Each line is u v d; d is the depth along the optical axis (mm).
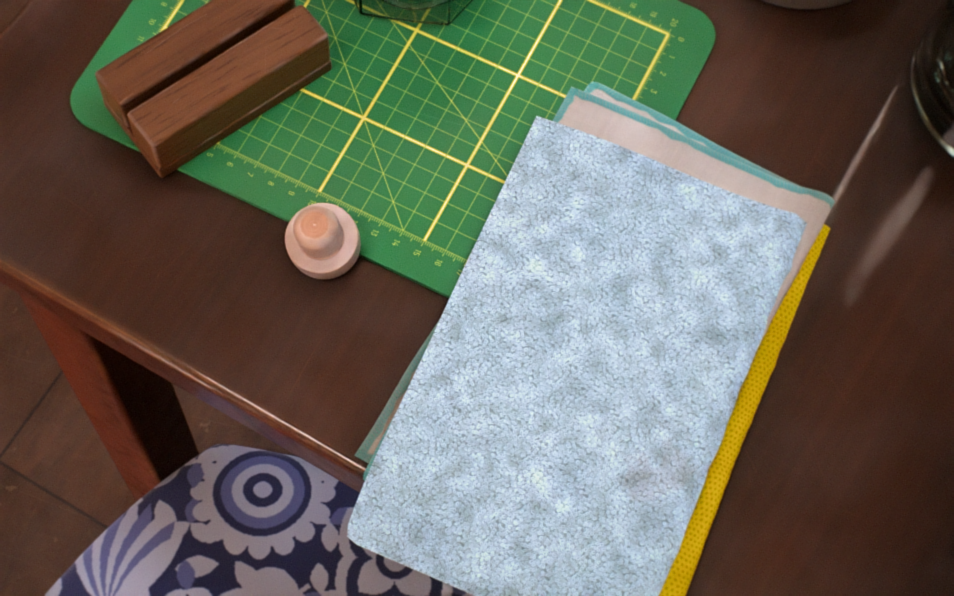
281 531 865
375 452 655
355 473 657
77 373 916
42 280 686
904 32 735
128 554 866
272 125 712
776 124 717
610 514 636
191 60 690
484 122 713
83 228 696
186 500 877
